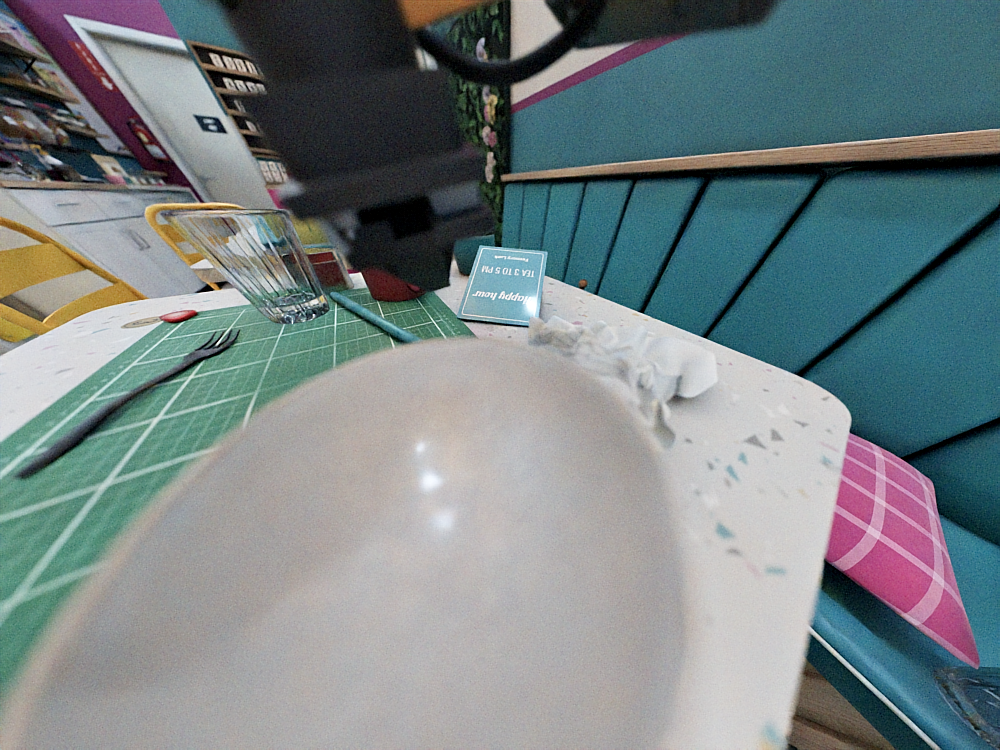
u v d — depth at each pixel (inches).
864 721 10.75
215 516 2.05
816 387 7.10
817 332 17.24
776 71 16.82
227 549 2.03
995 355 12.11
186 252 82.18
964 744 8.25
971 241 12.03
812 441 5.42
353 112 2.41
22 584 2.95
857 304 15.40
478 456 4.30
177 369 6.45
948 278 12.62
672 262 24.38
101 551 3.26
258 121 2.23
